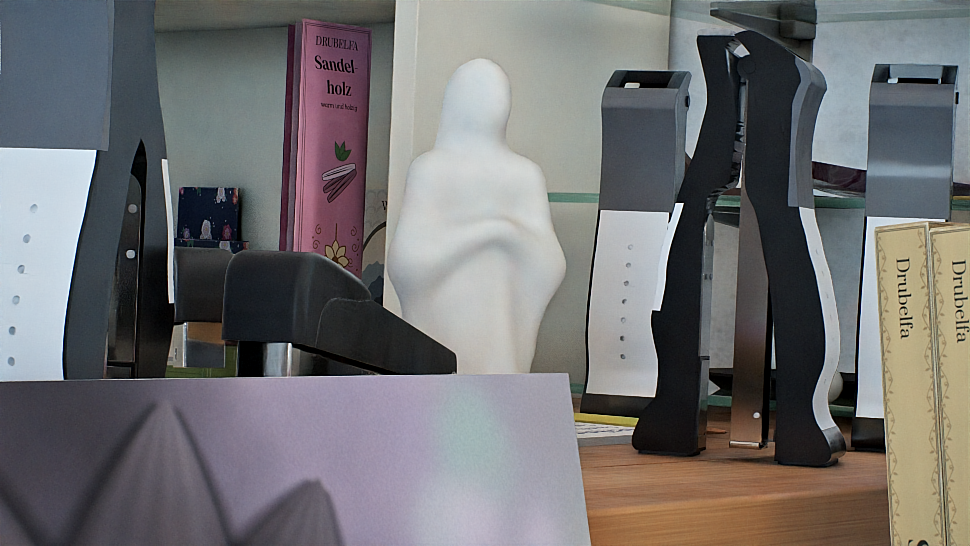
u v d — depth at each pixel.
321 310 0.812
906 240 0.846
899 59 1.465
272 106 1.791
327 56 1.464
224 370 1.561
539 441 0.762
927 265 0.840
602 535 0.812
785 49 1.027
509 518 0.744
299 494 0.675
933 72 1.159
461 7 1.399
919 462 0.840
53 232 0.733
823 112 1.499
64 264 0.728
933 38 1.450
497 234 1.010
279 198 1.784
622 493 0.870
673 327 1.052
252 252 0.810
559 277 1.033
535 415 0.763
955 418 0.829
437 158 1.014
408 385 0.719
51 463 0.609
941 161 1.139
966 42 1.435
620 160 1.249
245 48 1.811
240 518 0.656
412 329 0.913
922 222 0.843
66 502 0.611
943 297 0.833
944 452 0.832
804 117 1.036
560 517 0.763
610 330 1.232
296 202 1.447
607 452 1.057
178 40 1.860
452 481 0.726
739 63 1.033
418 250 1.002
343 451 0.692
